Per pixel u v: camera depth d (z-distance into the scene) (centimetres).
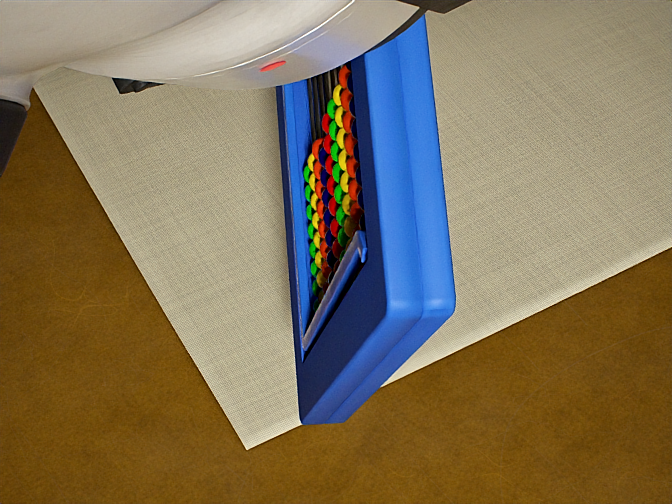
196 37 16.3
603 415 62.5
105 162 75.8
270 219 72.1
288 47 17.8
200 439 62.8
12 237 72.3
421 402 63.6
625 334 65.8
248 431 62.8
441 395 63.9
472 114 77.1
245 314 67.7
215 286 69.1
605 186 72.7
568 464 60.8
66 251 71.4
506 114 76.9
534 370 64.6
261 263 70.0
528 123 76.3
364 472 61.1
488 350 65.6
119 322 67.9
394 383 64.5
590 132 75.6
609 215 71.2
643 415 62.4
